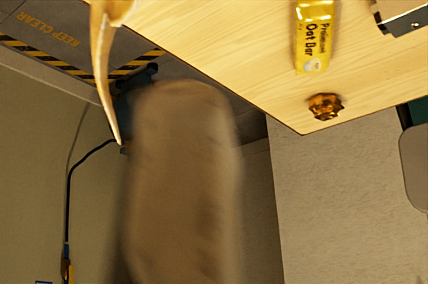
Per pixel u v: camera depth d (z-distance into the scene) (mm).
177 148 53
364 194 1623
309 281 1659
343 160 1711
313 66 410
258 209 2451
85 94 1815
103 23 208
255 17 369
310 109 511
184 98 58
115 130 282
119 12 161
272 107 531
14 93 1533
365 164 1652
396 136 1605
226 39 396
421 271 1420
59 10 1389
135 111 60
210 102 57
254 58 429
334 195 1695
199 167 51
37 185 1516
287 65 445
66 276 1461
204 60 426
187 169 51
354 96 518
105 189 1781
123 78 1829
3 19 1391
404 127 935
